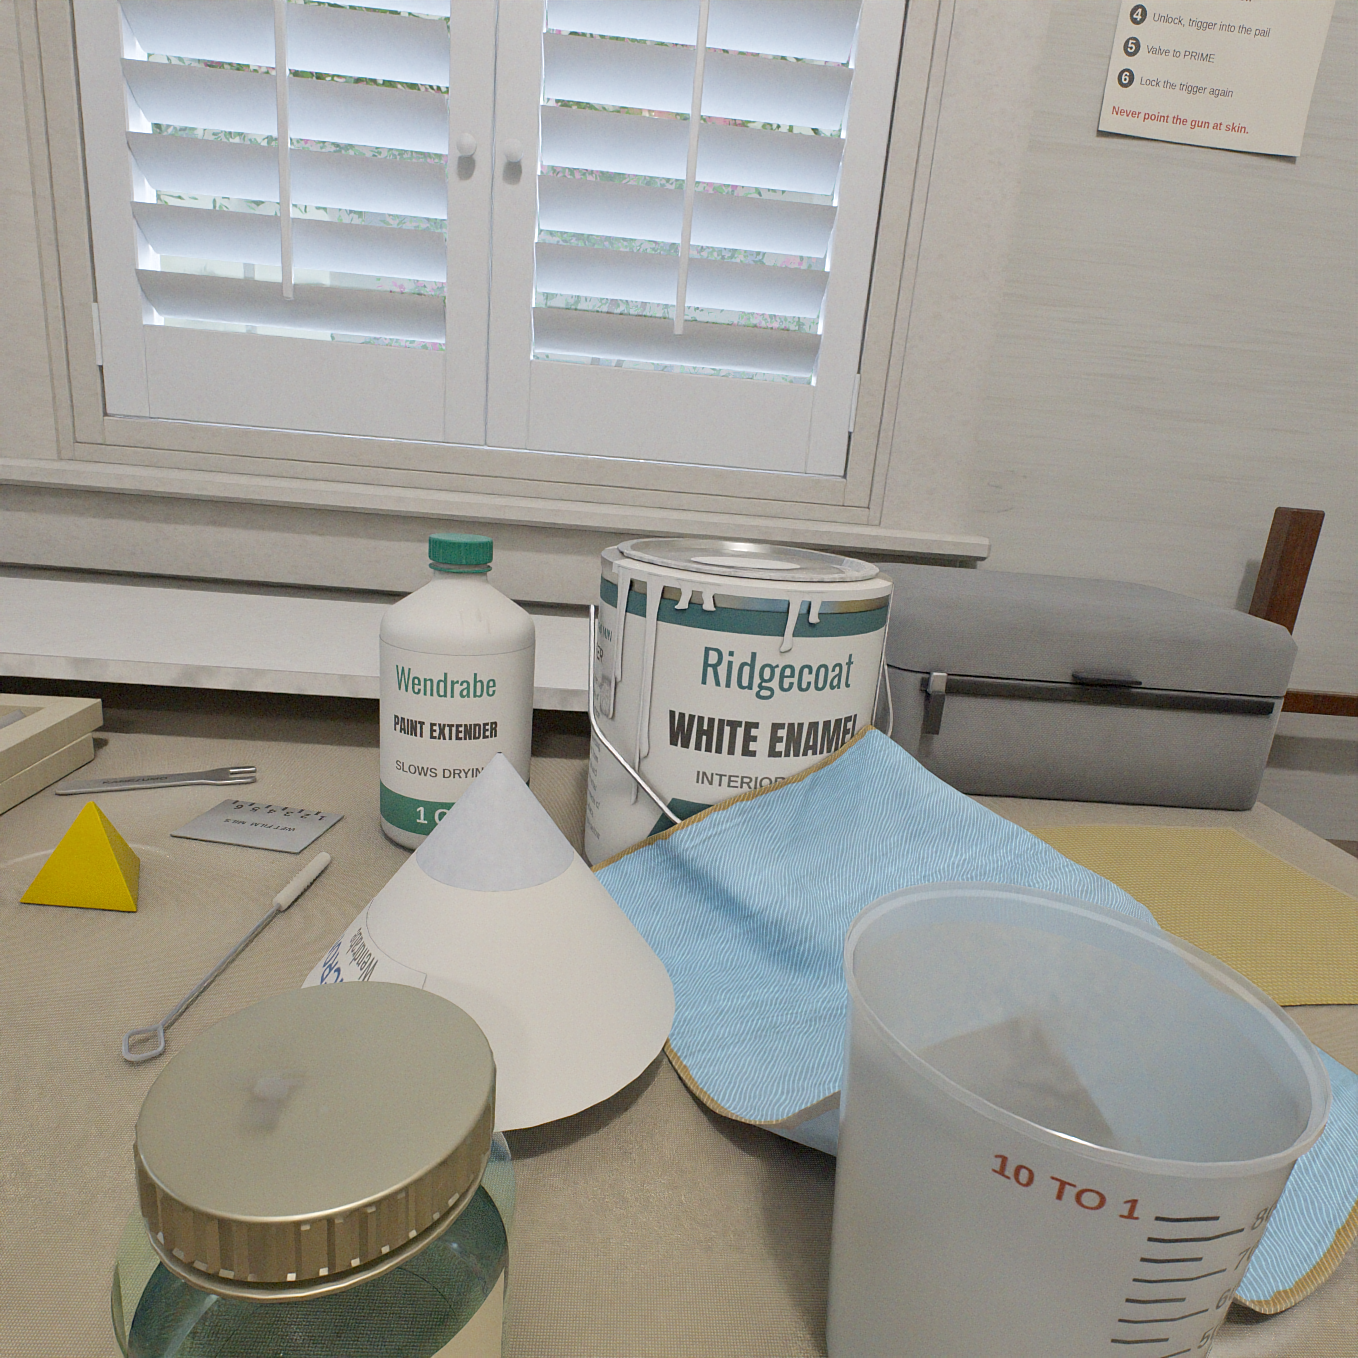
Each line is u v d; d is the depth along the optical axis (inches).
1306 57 34.45
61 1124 12.44
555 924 13.13
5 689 30.01
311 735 28.21
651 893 18.50
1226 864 24.32
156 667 25.16
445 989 12.40
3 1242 10.66
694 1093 13.83
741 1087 14.07
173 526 36.65
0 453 35.67
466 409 36.78
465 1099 7.65
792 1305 10.72
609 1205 11.90
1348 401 38.15
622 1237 11.44
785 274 35.71
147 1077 13.44
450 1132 7.28
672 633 17.29
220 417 36.41
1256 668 27.14
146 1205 6.86
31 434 35.58
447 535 20.76
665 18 33.91
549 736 30.03
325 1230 6.51
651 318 35.80
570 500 37.75
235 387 36.13
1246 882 23.30
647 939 18.05
